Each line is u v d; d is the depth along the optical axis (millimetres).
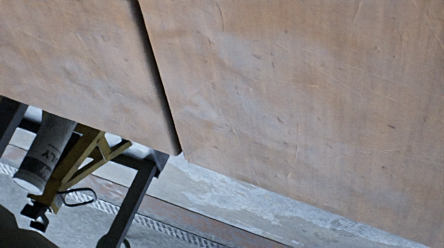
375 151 449
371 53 375
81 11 444
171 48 441
